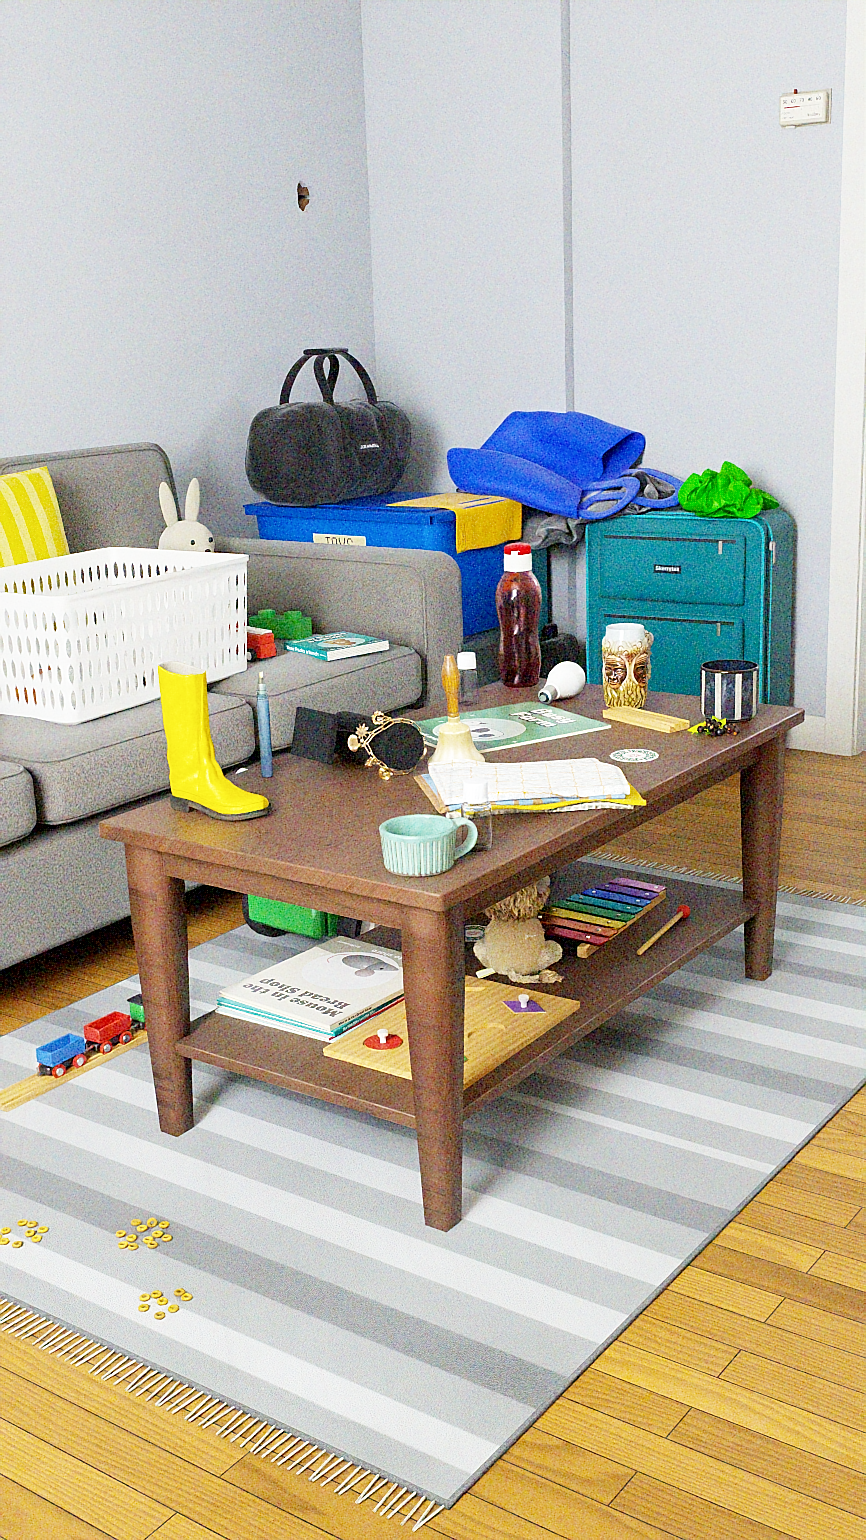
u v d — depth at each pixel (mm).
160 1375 1740
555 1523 1508
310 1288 1877
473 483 4005
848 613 3923
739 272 3897
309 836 2037
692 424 4061
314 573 3494
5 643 2755
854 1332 1771
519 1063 2103
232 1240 1980
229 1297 1865
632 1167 2116
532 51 4025
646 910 2607
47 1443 1640
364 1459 1592
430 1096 1935
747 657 3834
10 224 3466
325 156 4246
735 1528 1494
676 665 3908
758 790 2592
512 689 2793
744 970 2729
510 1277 1884
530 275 4176
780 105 3718
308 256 4242
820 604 3976
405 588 3362
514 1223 1996
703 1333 1779
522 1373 1713
